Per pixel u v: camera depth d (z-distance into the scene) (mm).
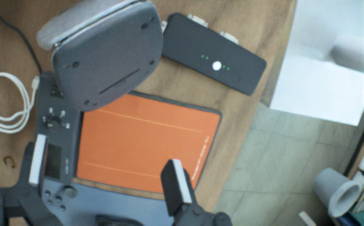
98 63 234
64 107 305
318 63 589
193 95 377
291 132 1384
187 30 324
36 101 324
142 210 412
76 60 206
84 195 379
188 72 366
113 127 352
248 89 366
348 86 639
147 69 316
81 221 392
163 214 424
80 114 338
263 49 383
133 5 217
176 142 381
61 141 315
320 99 622
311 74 593
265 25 373
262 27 373
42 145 125
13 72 304
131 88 329
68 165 327
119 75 280
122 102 346
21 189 95
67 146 319
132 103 349
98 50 218
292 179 1502
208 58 341
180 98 374
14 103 315
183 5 338
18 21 287
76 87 238
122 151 365
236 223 1498
